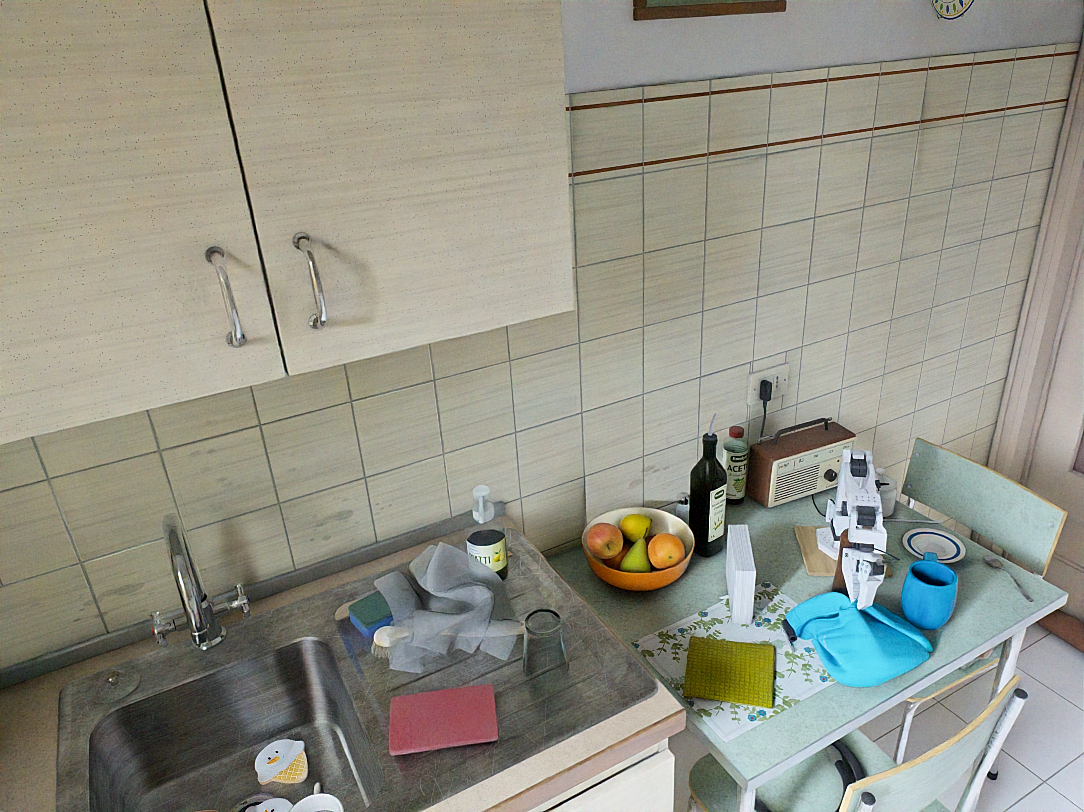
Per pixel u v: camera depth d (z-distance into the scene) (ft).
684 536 5.312
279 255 2.860
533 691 3.781
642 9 4.348
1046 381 7.536
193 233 2.695
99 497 3.915
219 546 4.318
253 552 4.430
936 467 6.221
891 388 6.796
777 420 6.216
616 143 4.609
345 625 4.283
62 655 4.060
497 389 4.829
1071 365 7.340
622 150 4.646
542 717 3.636
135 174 2.549
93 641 4.117
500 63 2.998
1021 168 6.563
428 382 4.583
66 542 3.916
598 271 4.875
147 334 2.740
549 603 4.353
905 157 5.837
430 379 4.578
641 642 4.704
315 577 4.624
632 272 5.005
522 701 3.729
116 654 4.157
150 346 2.759
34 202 2.445
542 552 5.509
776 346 5.901
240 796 3.970
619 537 5.046
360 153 2.868
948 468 6.138
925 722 7.034
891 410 6.914
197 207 2.672
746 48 4.835
